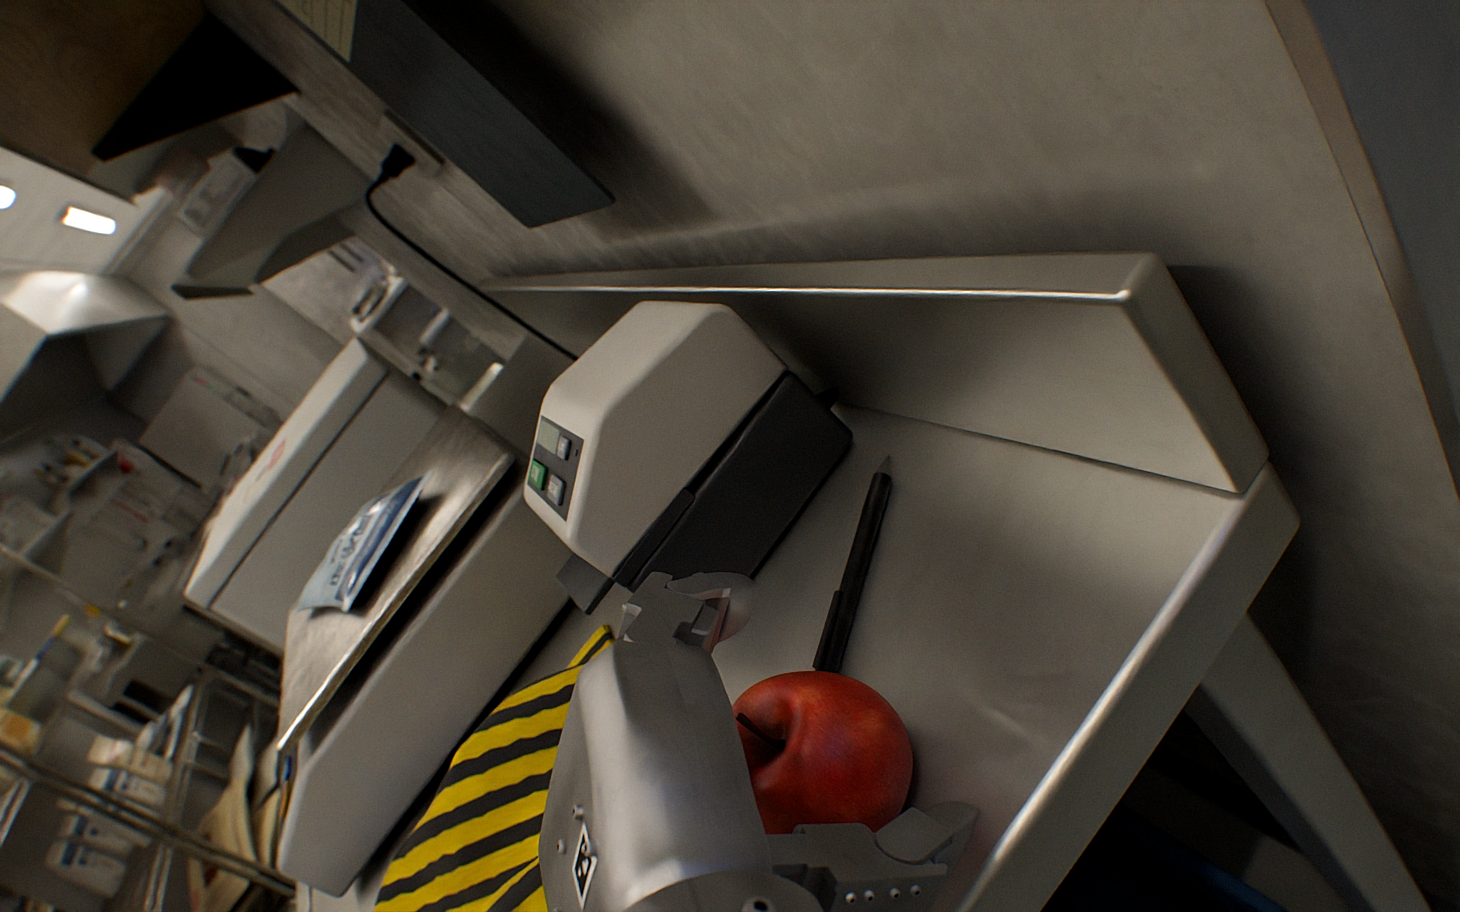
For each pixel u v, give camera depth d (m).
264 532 0.815
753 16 0.291
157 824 2.239
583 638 0.572
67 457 4.884
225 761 3.592
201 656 3.481
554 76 0.452
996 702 0.312
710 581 0.298
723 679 0.436
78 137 0.815
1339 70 0.167
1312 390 0.265
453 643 0.568
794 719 0.294
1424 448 0.249
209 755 3.541
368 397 0.828
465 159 0.580
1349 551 0.333
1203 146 0.212
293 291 6.764
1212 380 0.263
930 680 0.340
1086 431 0.326
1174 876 0.773
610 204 0.460
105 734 3.118
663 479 0.427
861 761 0.284
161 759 2.626
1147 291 0.240
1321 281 0.223
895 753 0.293
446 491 0.603
